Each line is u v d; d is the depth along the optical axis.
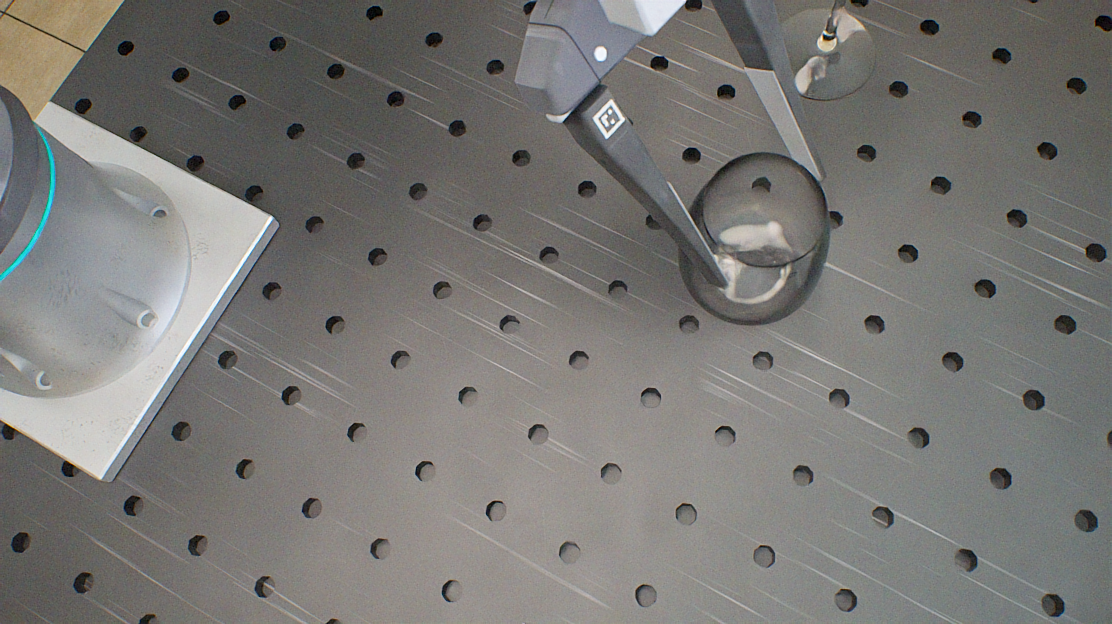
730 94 0.632
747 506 0.544
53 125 0.638
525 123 0.627
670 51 0.634
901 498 0.538
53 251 0.494
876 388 0.558
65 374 0.565
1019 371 0.554
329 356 0.591
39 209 0.476
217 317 0.600
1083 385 0.548
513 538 0.550
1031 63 0.610
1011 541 0.527
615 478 0.567
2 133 0.450
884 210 0.589
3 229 0.452
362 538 0.557
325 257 0.610
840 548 0.533
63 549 0.569
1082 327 0.558
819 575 0.530
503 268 0.598
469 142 0.626
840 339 0.568
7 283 0.479
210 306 0.591
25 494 0.581
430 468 0.577
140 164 0.624
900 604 0.522
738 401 0.562
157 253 0.577
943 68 0.614
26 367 0.564
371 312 0.597
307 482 0.569
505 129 0.627
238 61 0.659
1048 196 0.583
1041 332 0.559
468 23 0.653
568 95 0.400
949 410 0.551
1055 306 0.563
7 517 0.578
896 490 0.540
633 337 0.578
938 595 0.522
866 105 0.611
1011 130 0.598
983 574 0.523
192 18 0.672
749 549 0.537
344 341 0.593
